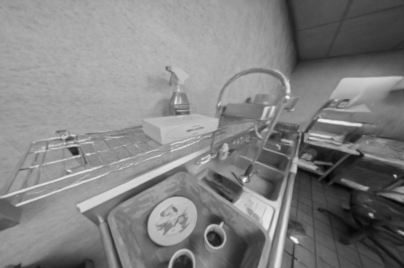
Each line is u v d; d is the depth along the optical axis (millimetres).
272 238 489
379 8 835
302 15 952
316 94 1993
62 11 226
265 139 533
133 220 517
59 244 431
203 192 585
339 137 1985
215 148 997
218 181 796
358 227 1150
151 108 449
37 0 204
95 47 277
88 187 413
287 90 412
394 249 1057
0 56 203
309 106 2112
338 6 842
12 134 248
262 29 752
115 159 438
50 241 403
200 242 461
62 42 241
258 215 588
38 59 230
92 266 569
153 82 411
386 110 1601
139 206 516
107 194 456
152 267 386
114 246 415
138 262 344
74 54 259
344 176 1642
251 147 1500
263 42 842
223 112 853
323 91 1926
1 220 259
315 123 2146
